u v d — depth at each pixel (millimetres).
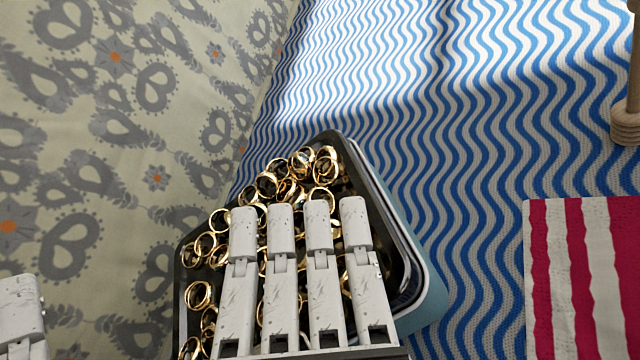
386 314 144
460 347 222
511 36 310
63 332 305
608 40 259
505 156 262
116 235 343
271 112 485
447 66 337
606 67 251
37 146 299
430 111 323
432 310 221
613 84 243
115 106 350
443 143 299
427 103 330
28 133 295
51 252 301
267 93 517
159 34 393
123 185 351
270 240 177
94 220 329
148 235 367
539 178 241
